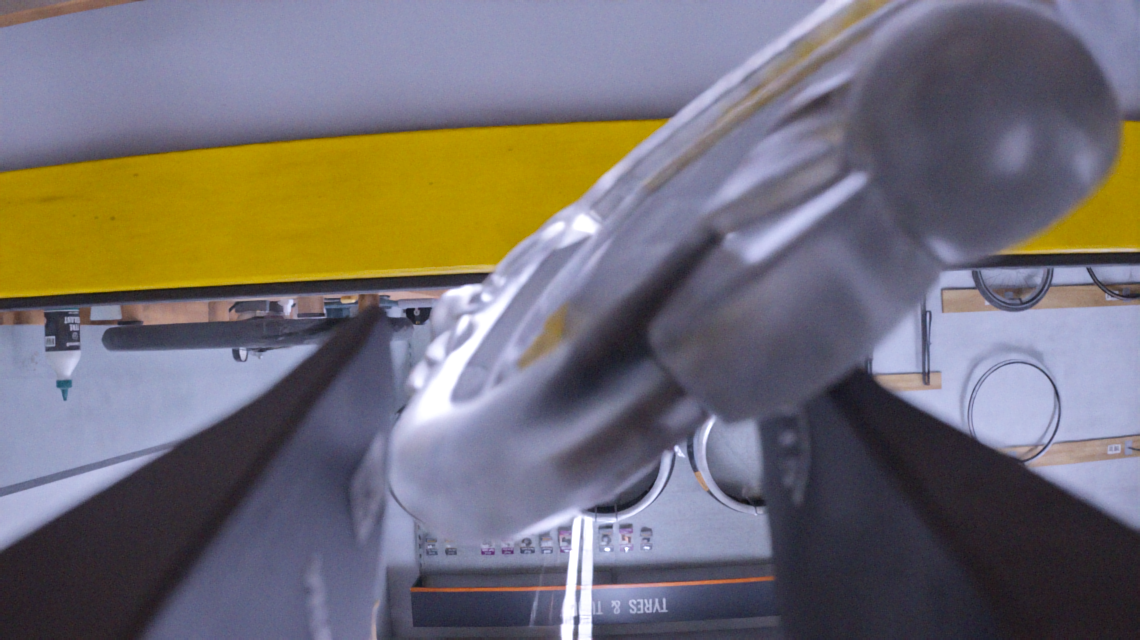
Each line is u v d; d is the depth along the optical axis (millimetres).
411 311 2913
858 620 71
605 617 4186
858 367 84
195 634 54
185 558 55
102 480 1840
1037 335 4373
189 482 64
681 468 4405
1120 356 4352
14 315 1508
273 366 3009
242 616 61
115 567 53
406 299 2874
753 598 4160
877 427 72
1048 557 52
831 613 78
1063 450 4342
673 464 4247
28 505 1543
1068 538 54
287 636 70
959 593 53
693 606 4171
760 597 4159
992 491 61
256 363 2850
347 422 88
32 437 1578
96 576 52
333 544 83
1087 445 4337
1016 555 53
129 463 1972
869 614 69
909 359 4399
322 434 81
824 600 80
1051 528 56
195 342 1553
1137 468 4343
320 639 78
